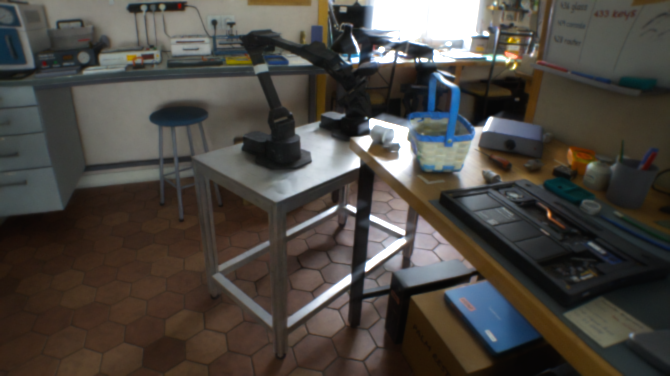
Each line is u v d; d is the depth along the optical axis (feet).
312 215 7.776
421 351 4.305
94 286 5.738
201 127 7.259
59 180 6.542
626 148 3.480
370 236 7.148
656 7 3.170
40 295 5.464
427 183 3.161
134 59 6.309
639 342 1.603
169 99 8.421
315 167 4.487
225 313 5.361
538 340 3.770
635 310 1.851
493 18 12.561
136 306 5.415
